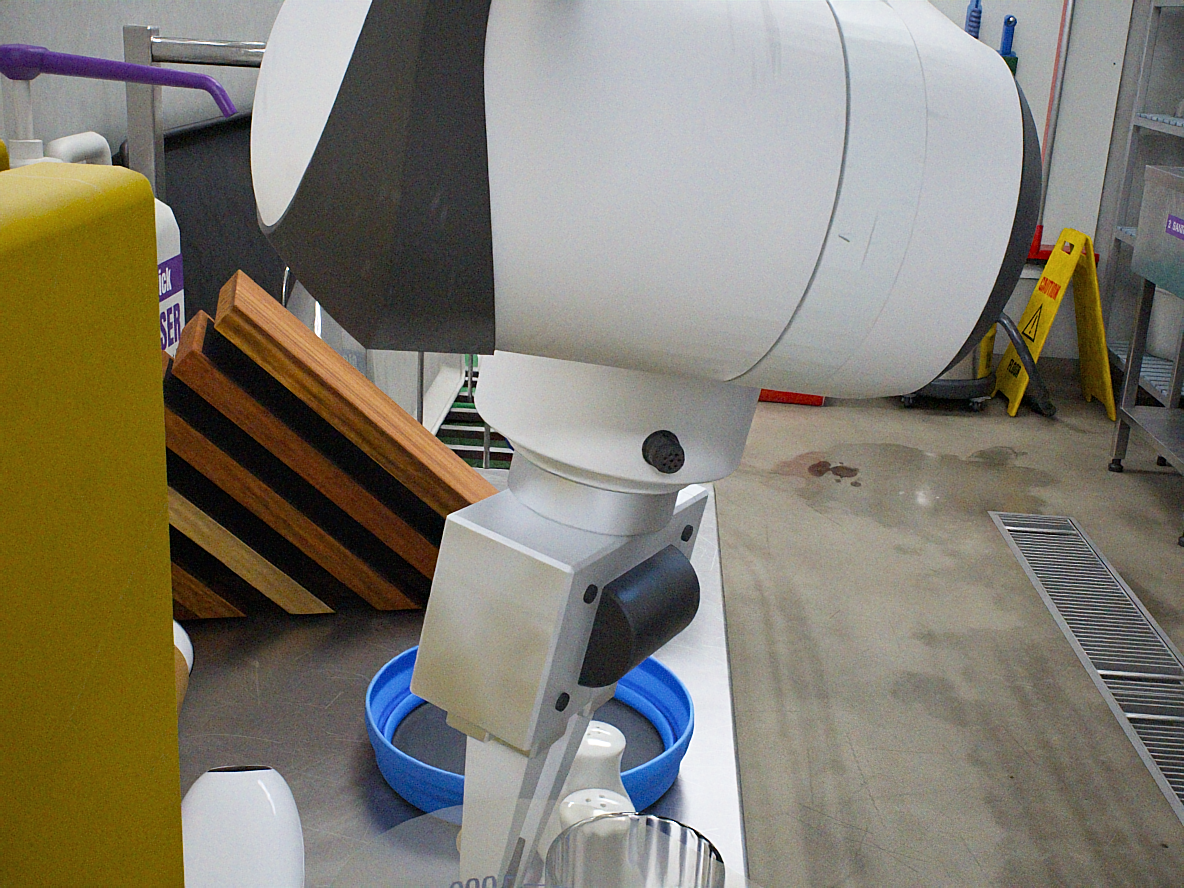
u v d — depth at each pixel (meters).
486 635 0.417
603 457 0.400
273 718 0.784
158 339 0.179
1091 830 2.263
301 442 0.867
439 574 0.420
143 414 0.176
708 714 0.815
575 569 0.401
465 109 0.254
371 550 0.939
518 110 0.258
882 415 4.554
